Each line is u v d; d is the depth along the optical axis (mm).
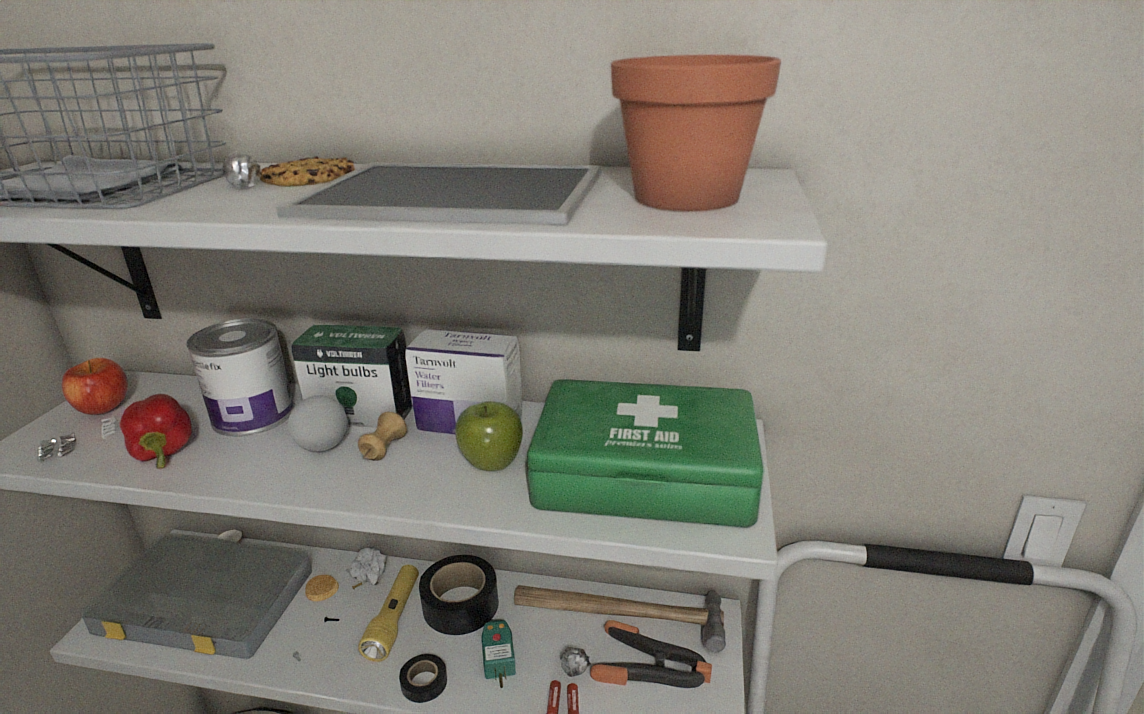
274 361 900
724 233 554
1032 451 858
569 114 780
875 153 738
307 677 953
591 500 734
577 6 728
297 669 965
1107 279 752
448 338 875
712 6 705
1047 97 686
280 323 988
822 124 735
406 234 592
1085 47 661
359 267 922
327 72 811
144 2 814
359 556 1106
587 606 1027
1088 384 807
